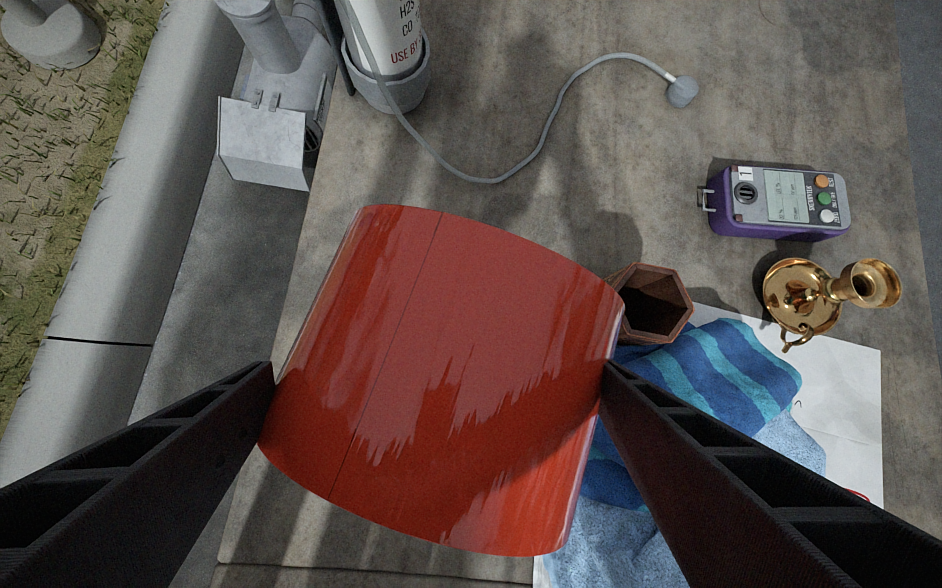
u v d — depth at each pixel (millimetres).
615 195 440
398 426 74
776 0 523
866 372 424
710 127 472
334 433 76
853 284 379
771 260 442
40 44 1085
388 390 76
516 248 83
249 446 84
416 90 394
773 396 307
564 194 434
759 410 297
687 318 304
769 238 443
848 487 396
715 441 72
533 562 352
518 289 82
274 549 334
